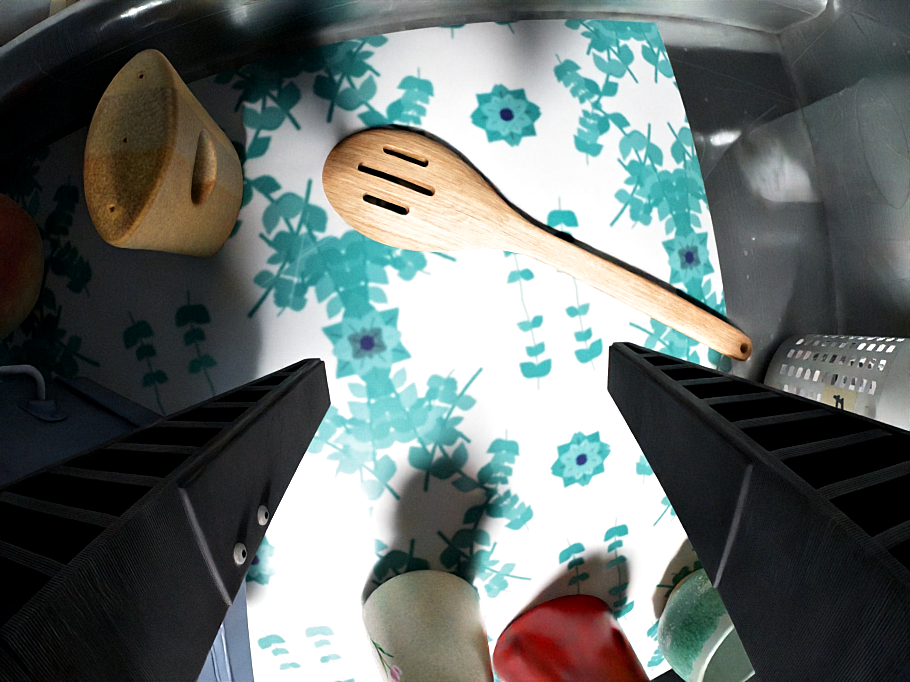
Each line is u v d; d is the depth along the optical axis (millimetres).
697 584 282
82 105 176
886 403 195
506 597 282
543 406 269
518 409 266
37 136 177
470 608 235
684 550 313
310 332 235
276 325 230
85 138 190
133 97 108
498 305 255
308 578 251
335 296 235
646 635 320
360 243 235
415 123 233
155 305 214
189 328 220
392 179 234
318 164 225
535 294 259
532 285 258
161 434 70
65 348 203
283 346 233
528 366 264
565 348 267
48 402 145
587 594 297
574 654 241
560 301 263
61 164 188
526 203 252
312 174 225
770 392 68
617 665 229
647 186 267
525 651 260
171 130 115
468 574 273
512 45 238
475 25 231
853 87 236
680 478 69
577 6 237
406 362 248
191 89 202
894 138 219
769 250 298
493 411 262
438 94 233
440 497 262
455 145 239
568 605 281
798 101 293
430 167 221
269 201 221
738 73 276
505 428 265
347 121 225
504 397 263
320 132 222
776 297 305
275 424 82
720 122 276
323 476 245
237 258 221
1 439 111
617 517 293
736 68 275
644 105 260
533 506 276
